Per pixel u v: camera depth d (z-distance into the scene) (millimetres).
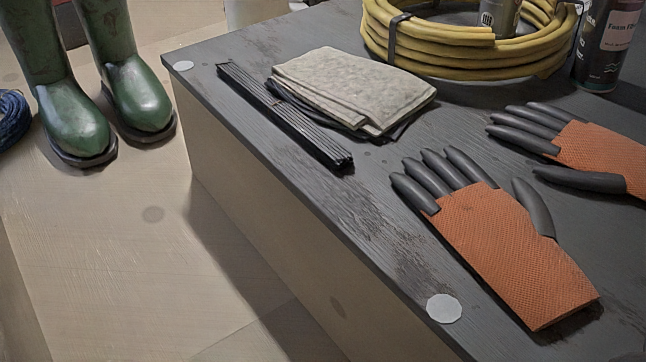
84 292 806
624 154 611
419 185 582
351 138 678
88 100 1060
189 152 967
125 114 1054
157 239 885
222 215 924
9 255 775
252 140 680
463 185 579
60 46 1045
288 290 802
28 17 962
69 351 730
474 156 646
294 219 671
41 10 974
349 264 589
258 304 784
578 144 626
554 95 742
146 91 1082
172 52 863
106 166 1032
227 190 863
